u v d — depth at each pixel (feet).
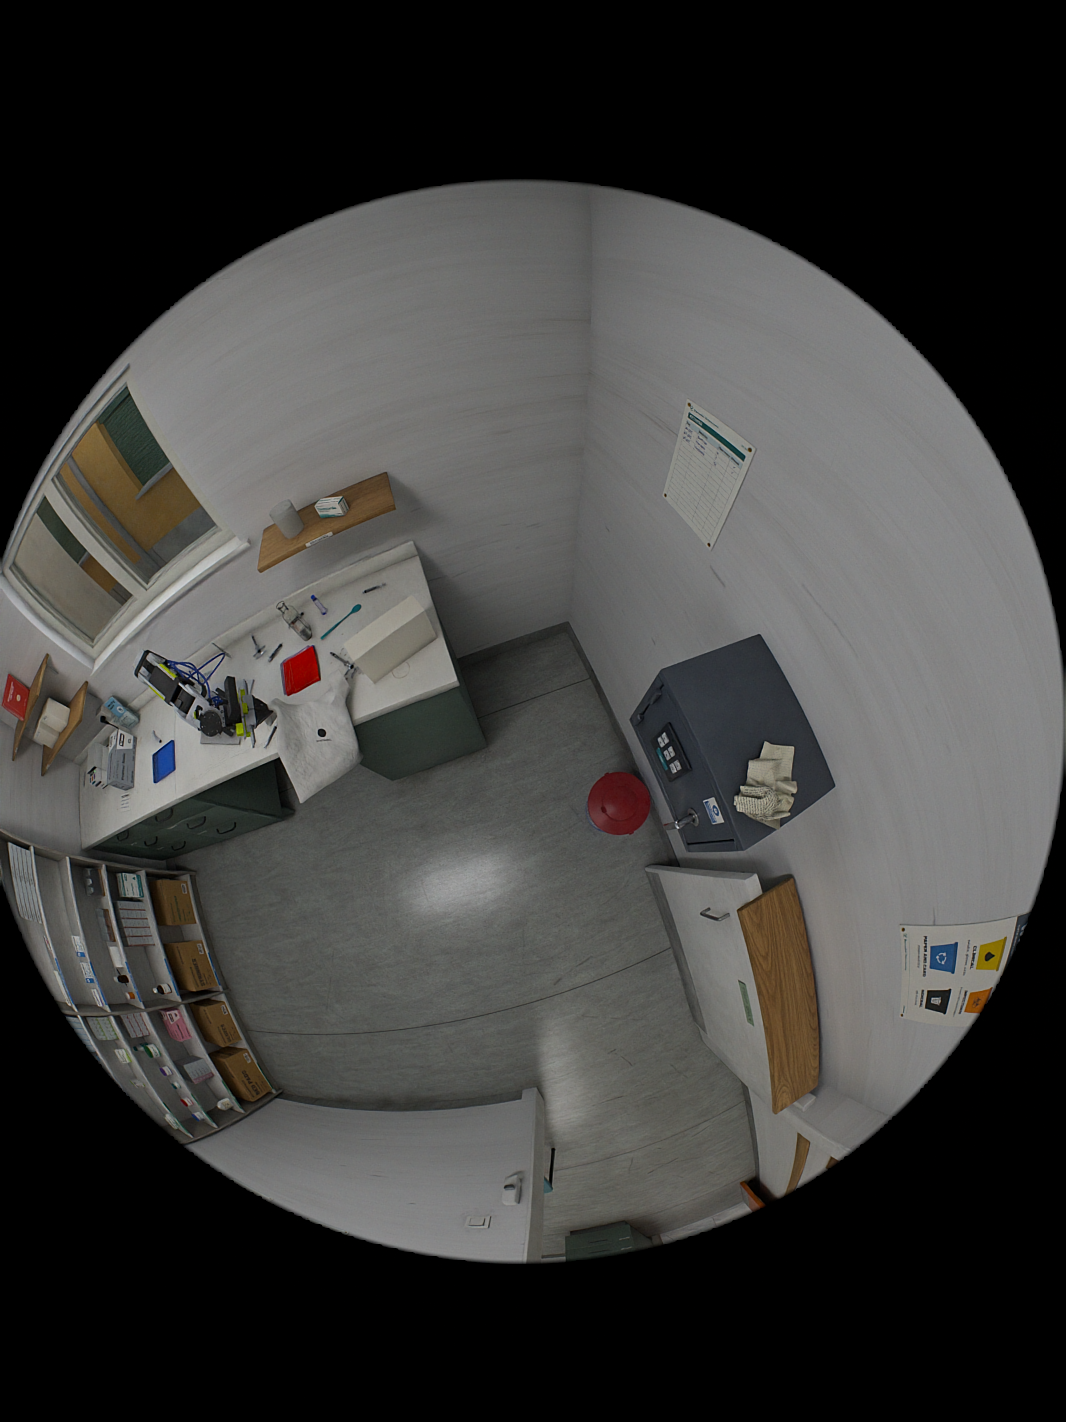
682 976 4.728
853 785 1.672
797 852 2.382
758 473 1.556
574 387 2.581
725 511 2.003
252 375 1.338
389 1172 1.854
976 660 0.627
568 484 3.830
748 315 0.739
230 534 2.756
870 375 0.426
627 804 5.059
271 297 0.697
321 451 2.390
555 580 5.532
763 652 2.156
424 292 1.283
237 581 3.168
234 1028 4.143
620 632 4.687
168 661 2.453
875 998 1.245
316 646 3.726
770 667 2.119
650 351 1.619
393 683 3.514
